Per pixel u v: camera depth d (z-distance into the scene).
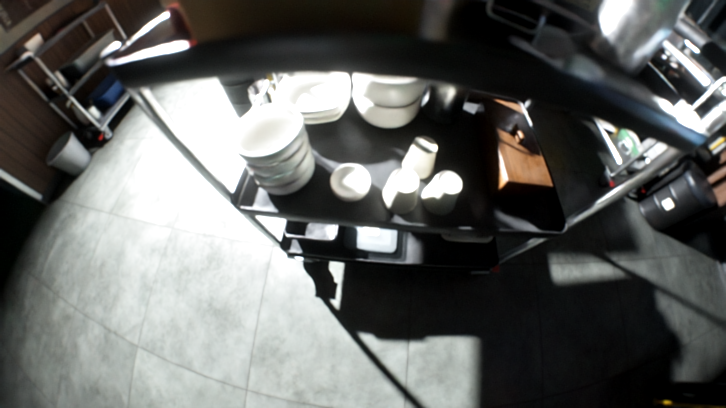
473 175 0.518
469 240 0.710
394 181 0.420
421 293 0.875
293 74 0.171
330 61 0.159
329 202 0.473
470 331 0.799
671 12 0.124
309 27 0.174
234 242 0.946
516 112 0.538
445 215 0.466
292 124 0.428
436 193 0.429
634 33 0.173
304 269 0.908
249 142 0.407
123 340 0.661
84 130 1.137
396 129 0.580
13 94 0.565
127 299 0.757
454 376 0.714
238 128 0.386
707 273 0.820
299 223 0.763
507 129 0.502
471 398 0.668
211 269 0.878
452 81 0.164
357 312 0.834
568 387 0.647
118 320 0.700
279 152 0.358
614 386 0.609
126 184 1.069
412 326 0.812
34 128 0.777
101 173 1.104
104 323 0.676
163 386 0.603
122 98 1.283
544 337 0.768
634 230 1.016
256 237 0.964
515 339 0.773
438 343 0.779
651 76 0.216
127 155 1.183
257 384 0.672
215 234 0.958
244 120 0.395
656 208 0.969
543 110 1.501
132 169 1.126
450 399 0.670
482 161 0.540
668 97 0.192
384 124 0.537
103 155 1.185
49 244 0.807
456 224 0.457
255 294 0.844
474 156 0.547
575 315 0.803
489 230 0.423
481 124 0.561
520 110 0.544
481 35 0.209
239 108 1.232
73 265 0.780
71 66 0.849
